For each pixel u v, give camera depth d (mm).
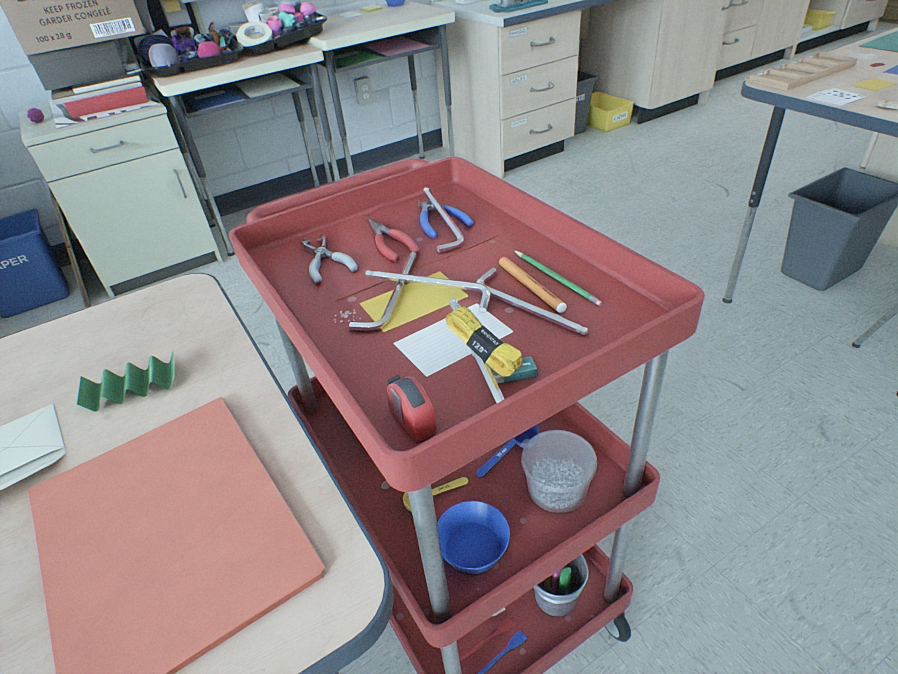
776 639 1158
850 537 1310
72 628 537
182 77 2089
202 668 509
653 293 742
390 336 727
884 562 1260
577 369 595
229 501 633
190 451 693
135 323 924
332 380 607
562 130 2926
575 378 602
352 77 2825
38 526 627
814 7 4180
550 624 1109
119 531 614
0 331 2212
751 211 1777
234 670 506
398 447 588
